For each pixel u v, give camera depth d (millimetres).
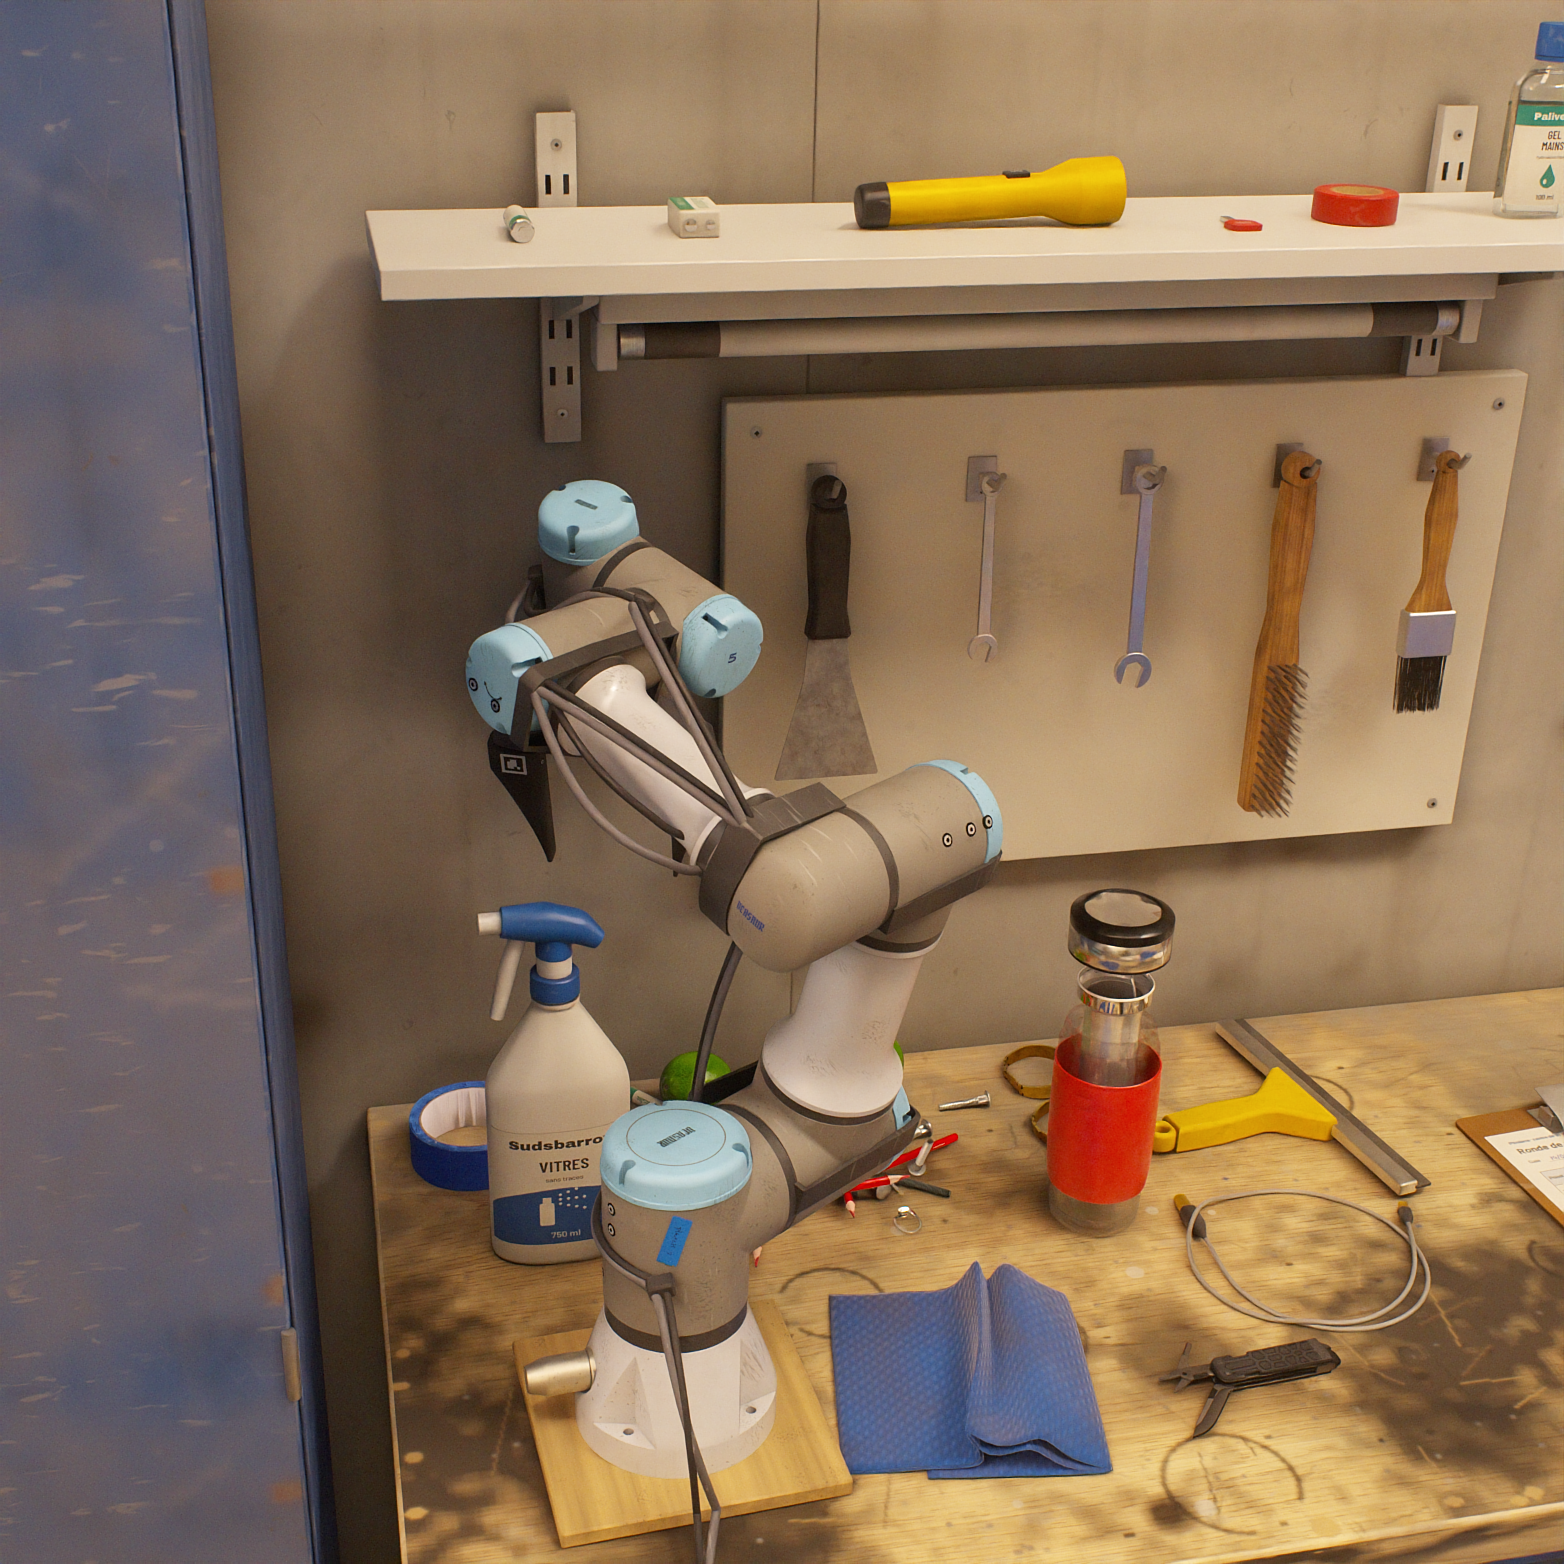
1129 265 1320
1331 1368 1420
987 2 1434
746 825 1141
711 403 1509
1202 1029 1818
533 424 1488
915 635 1597
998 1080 1739
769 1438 1337
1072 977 1783
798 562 1552
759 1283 1496
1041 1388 1358
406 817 1592
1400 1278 1516
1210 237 1366
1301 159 1528
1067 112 1477
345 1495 1847
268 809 1417
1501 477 1649
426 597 1524
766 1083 1326
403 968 1644
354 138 1384
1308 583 1651
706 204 1335
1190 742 1688
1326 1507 1311
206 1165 1158
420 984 1653
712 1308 1281
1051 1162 1544
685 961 1695
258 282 1408
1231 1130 1656
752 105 1429
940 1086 1729
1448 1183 1622
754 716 1597
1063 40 1456
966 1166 1629
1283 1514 1305
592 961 1677
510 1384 1396
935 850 1198
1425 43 1512
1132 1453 1350
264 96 1361
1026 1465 1335
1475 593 1688
